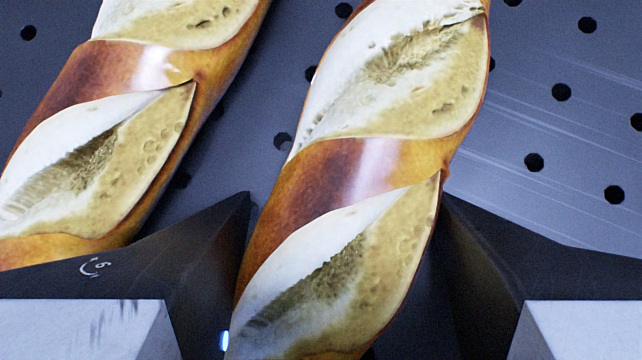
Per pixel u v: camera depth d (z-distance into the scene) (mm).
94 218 108
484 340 77
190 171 136
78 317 61
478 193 129
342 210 96
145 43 106
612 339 54
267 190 133
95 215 108
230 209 106
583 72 132
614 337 54
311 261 96
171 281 70
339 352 98
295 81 138
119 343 56
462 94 106
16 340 57
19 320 60
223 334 94
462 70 106
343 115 103
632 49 133
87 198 108
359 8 112
